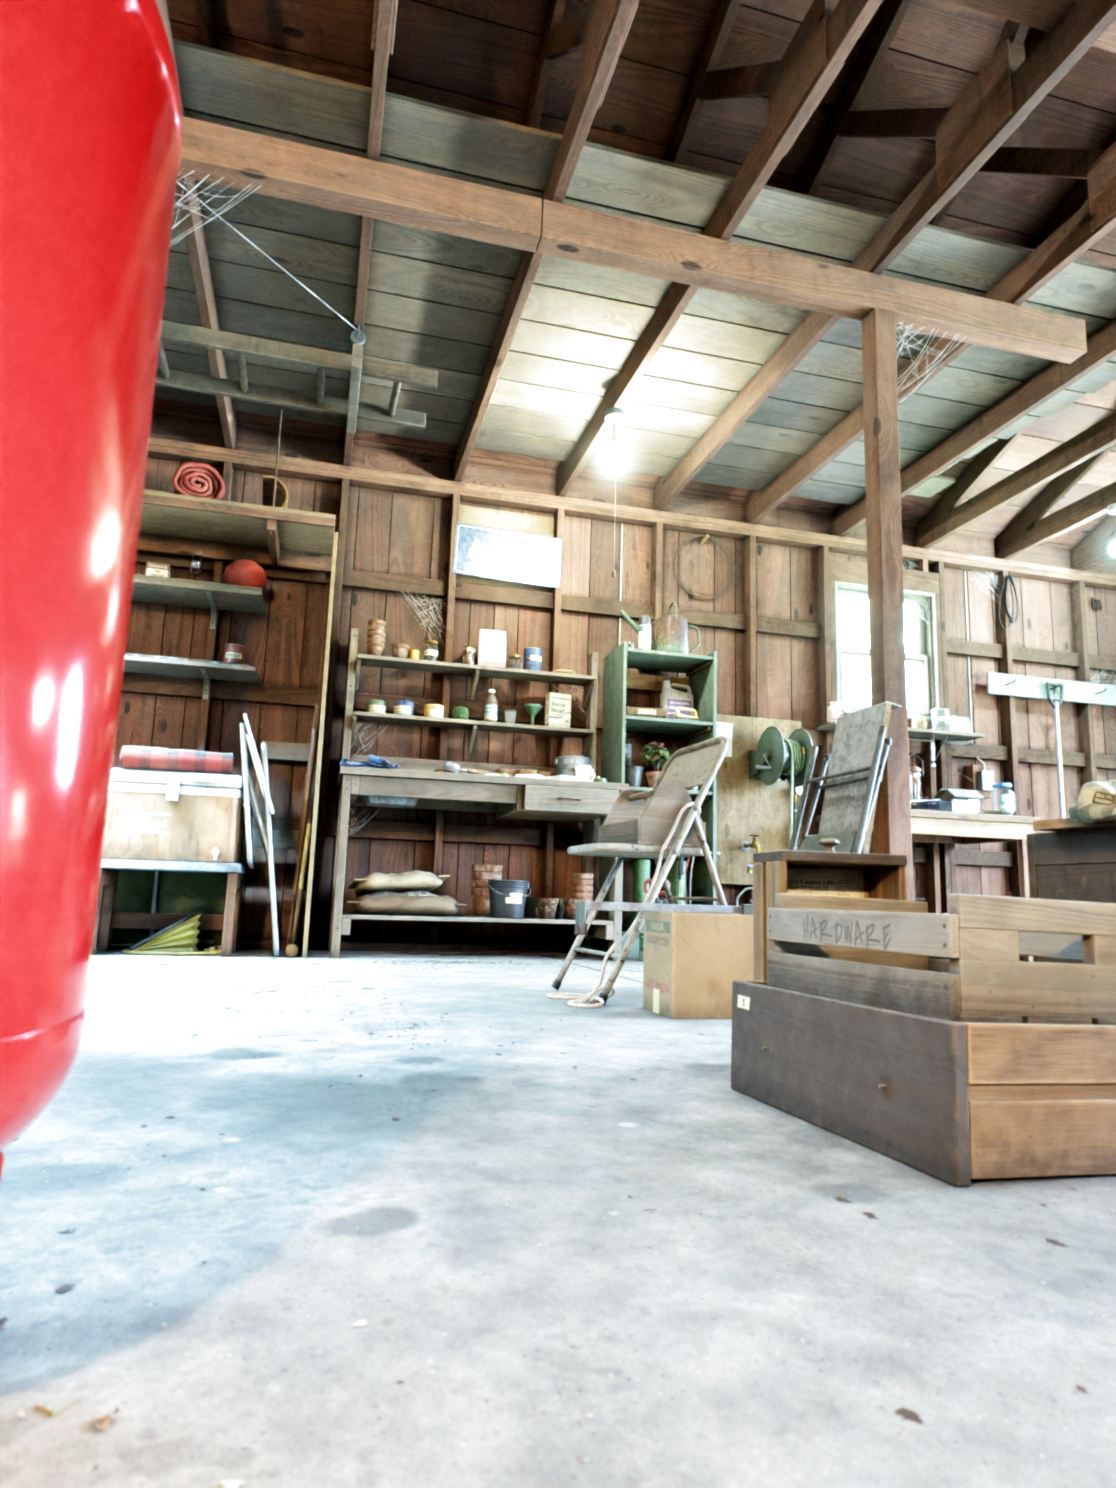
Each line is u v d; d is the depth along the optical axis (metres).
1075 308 3.852
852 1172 1.028
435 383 3.745
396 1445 0.495
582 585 5.489
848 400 4.591
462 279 3.777
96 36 0.512
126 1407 0.524
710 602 5.694
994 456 5.459
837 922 1.308
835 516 5.959
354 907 4.355
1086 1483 0.482
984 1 2.573
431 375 3.745
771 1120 1.263
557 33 3.283
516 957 4.560
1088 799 1.588
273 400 3.907
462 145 3.108
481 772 4.543
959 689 6.072
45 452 0.472
